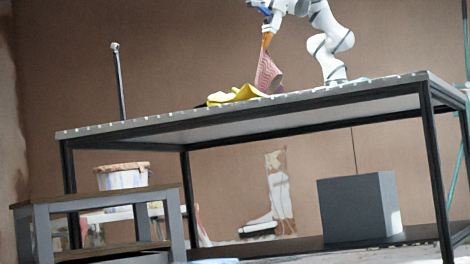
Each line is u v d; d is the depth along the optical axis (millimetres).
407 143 6336
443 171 6245
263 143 6697
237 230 6741
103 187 5006
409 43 6358
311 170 6565
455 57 6247
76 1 7282
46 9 7375
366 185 3702
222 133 4520
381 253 5948
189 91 6916
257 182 6702
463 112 4404
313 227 6544
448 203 5434
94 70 7202
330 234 3749
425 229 3907
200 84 6887
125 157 7080
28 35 7423
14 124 7279
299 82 6621
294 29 6650
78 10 7273
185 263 1712
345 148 6486
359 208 3709
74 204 3090
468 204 6179
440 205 3221
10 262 6949
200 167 6861
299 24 6638
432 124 3233
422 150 6299
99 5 7209
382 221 3673
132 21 7104
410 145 6329
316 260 6044
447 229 3201
